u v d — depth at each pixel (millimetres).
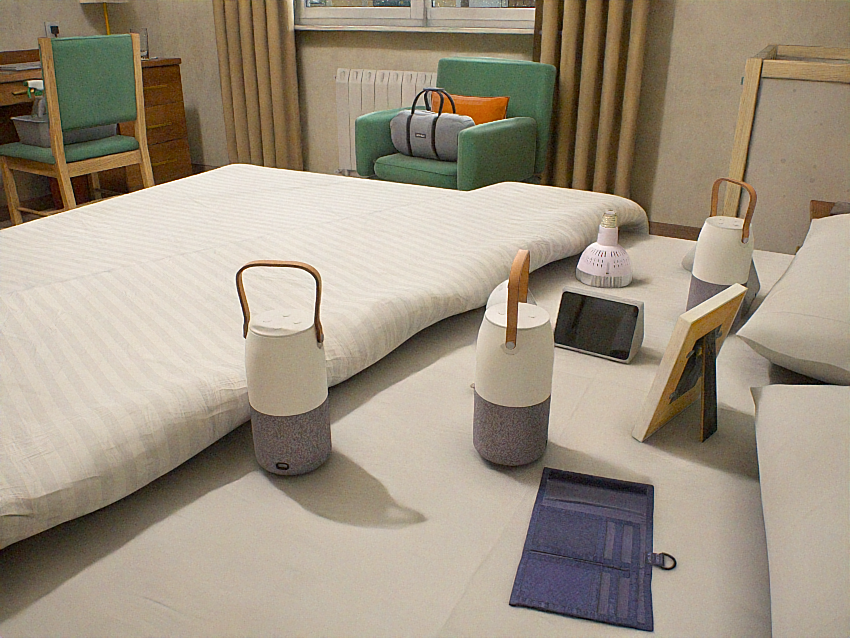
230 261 1134
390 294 969
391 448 775
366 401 866
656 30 3026
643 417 772
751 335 879
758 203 1938
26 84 2833
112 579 592
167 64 3697
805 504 526
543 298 1175
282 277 1068
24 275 1171
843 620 415
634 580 591
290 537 644
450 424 819
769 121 1851
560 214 1362
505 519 668
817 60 2745
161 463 678
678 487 712
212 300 984
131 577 595
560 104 3089
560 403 862
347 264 1122
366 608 568
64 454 630
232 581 594
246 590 584
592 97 3033
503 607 569
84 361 812
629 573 599
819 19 2738
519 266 658
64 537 637
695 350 756
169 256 1262
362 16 3635
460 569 608
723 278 1012
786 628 450
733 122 3022
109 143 2933
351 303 950
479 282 1075
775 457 621
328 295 1001
